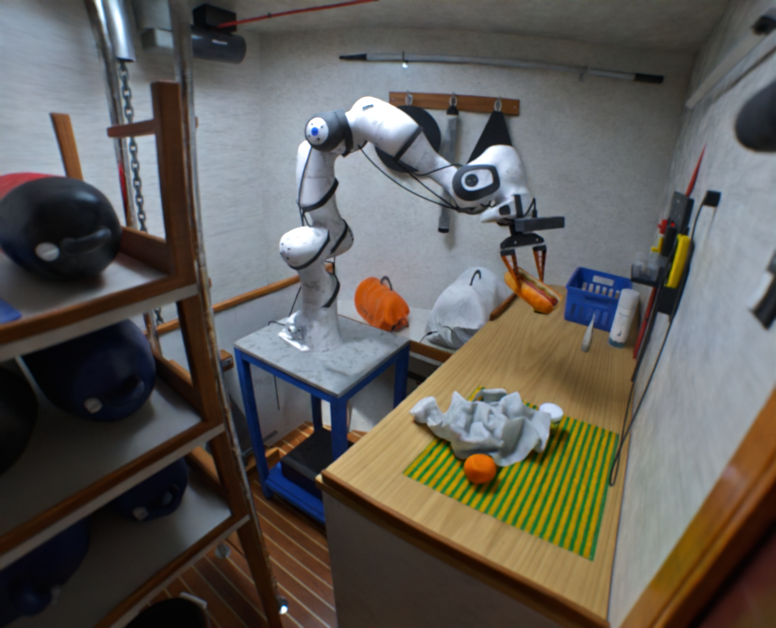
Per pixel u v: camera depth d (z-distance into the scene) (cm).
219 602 109.4
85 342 55.1
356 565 73.1
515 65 141.2
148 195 137.6
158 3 98.7
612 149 150.0
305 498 138.6
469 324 152.0
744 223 40.5
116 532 69.5
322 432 160.7
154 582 60.0
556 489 67.3
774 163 36.3
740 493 23.7
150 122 54.4
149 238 59.8
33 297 48.6
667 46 126.0
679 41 120.2
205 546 69.1
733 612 23.3
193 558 66.8
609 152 150.7
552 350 119.0
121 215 130.4
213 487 82.2
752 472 23.1
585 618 43.4
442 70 150.6
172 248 51.9
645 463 57.4
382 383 197.8
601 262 170.1
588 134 149.7
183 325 57.2
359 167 173.6
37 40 97.3
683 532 30.4
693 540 28.0
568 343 123.7
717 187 57.0
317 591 116.5
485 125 152.1
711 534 25.7
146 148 131.1
